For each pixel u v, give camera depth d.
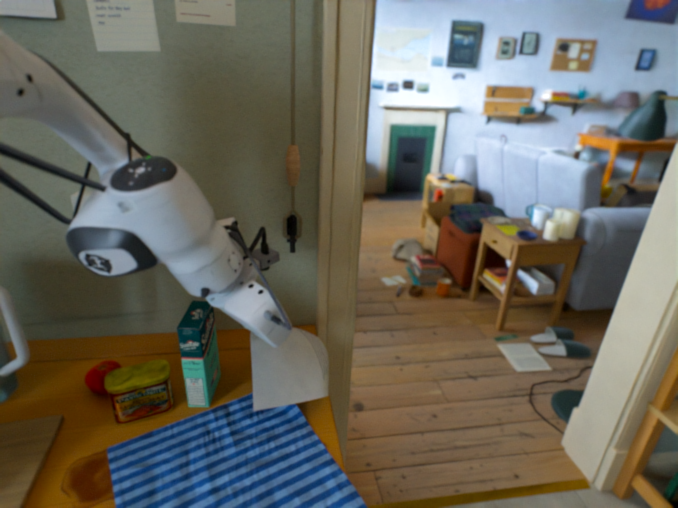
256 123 0.806
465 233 2.639
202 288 0.529
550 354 2.130
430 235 3.259
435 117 4.660
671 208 1.145
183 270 0.507
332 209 0.884
